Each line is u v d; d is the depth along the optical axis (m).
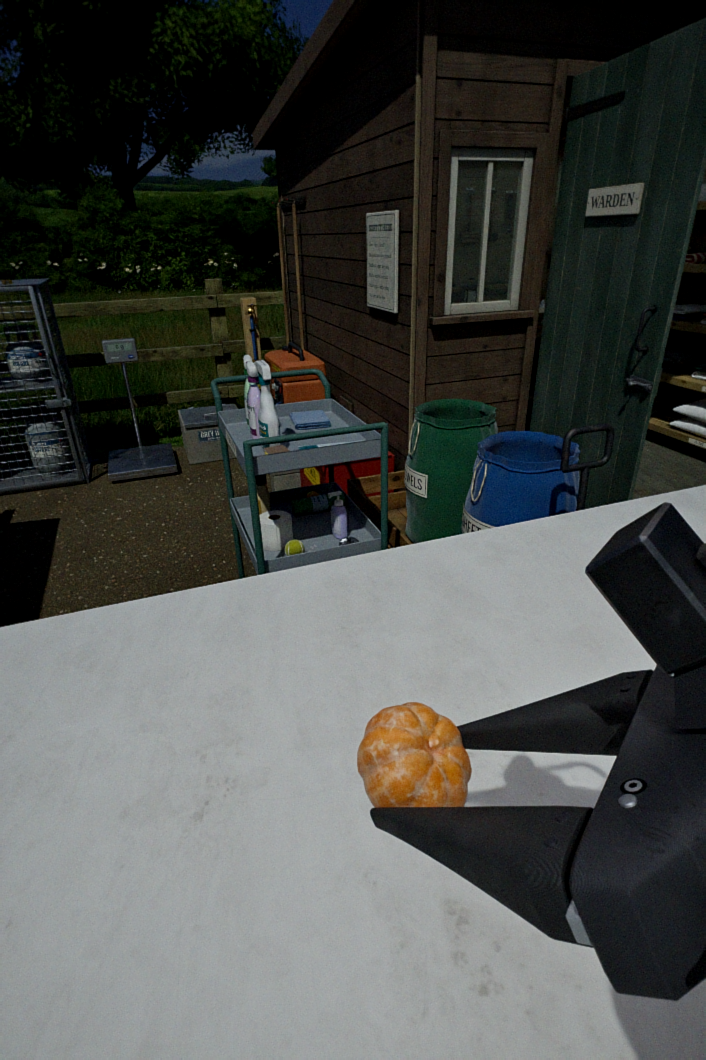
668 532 0.185
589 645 0.889
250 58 11.206
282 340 4.594
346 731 0.746
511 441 1.948
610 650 0.877
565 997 0.483
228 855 0.600
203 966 0.510
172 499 3.650
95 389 5.331
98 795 0.669
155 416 5.257
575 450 1.815
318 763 0.702
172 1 10.931
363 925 0.537
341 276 3.165
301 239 3.736
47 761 0.714
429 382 2.558
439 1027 0.467
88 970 0.509
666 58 1.739
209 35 10.872
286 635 0.928
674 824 0.164
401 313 2.546
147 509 3.524
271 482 3.523
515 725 0.287
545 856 0.181
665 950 0.155
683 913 0.157
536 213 2.374
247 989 0.493
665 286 1.851
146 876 0.583
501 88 2.138
